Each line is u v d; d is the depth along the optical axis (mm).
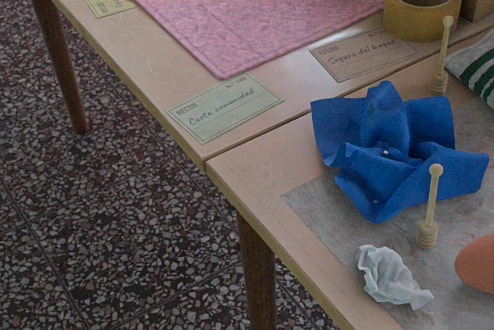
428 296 730
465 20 1083
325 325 1608
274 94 985
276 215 834
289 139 922
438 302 741
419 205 834
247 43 1064
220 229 1817
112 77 2277
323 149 887
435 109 852
